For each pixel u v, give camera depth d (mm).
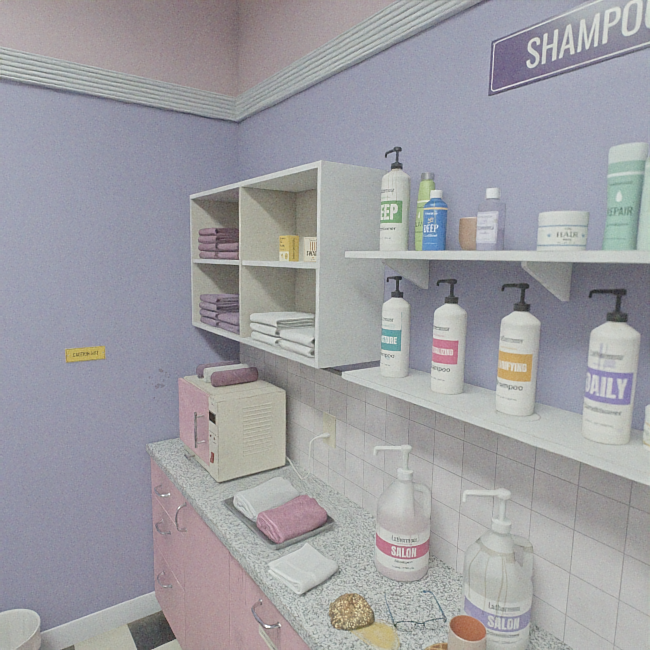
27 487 2099
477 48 1270
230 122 2408
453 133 1350
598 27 1021
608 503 1062
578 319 1099
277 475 2035
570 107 1083
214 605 1766
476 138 1290
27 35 1903
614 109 1010
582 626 1128
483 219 1105
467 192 1325
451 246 1381
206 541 1791
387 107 1557
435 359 1255
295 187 1867
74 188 2059
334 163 1450
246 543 1550
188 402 2147
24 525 2110
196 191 2354
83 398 2182
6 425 2026
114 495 2312
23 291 2001
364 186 1524
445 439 1435
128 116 2143
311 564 1415
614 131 1012
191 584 1969
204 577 1835
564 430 997
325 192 1445
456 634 1097
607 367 908
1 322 1971
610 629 1076
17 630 2073
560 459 1146
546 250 966
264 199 1929
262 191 1919
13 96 1902
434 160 1412
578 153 1075
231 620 1640
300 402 2095
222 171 2415
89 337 2164
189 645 2044
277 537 1537
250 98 2264
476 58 1274
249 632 1523
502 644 1107
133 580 2416
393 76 1526
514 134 1199
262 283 1969
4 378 2001
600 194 1043
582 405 1104
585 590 1117
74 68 1985
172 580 2190
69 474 2188
